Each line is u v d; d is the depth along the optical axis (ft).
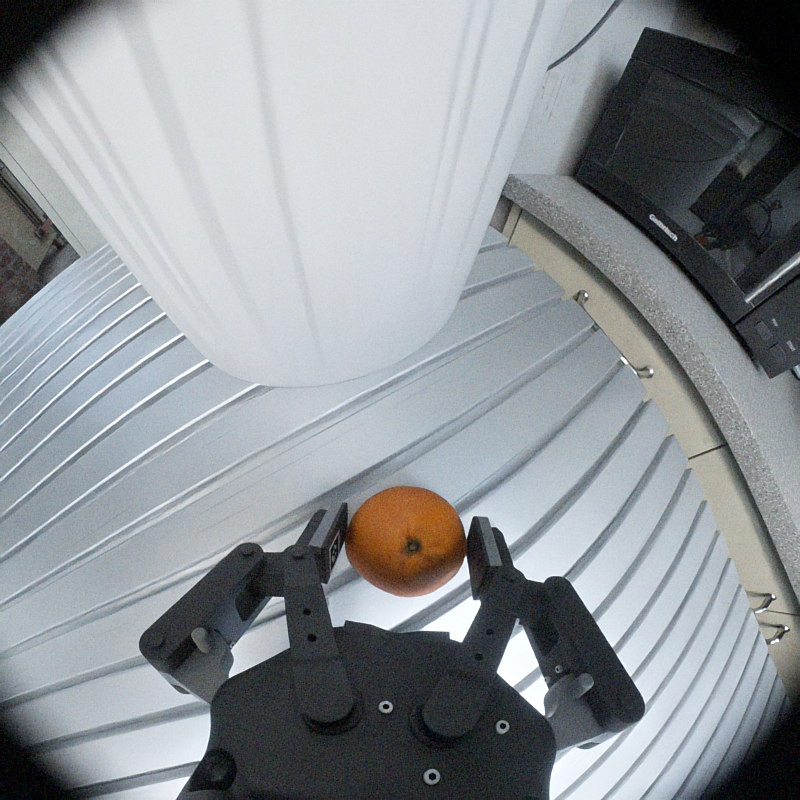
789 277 0.393
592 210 0.977
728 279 0.658
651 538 0.515
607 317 1.136
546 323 0.747
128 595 0.399
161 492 0.495
